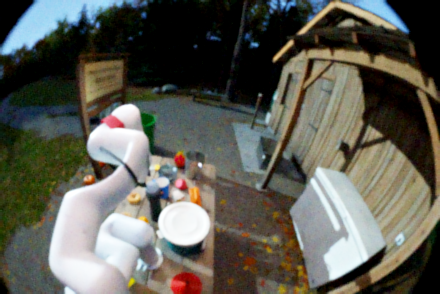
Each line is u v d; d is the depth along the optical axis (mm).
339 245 904
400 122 577
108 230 378
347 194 1152
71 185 1631
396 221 547
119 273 155
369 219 858
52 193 1382
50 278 536
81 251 139
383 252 580
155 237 694
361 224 813
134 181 249
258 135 4111
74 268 108
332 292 497
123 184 221
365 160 1221
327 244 1068
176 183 986
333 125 1906
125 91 2121
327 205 1238
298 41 1112
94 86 1350
